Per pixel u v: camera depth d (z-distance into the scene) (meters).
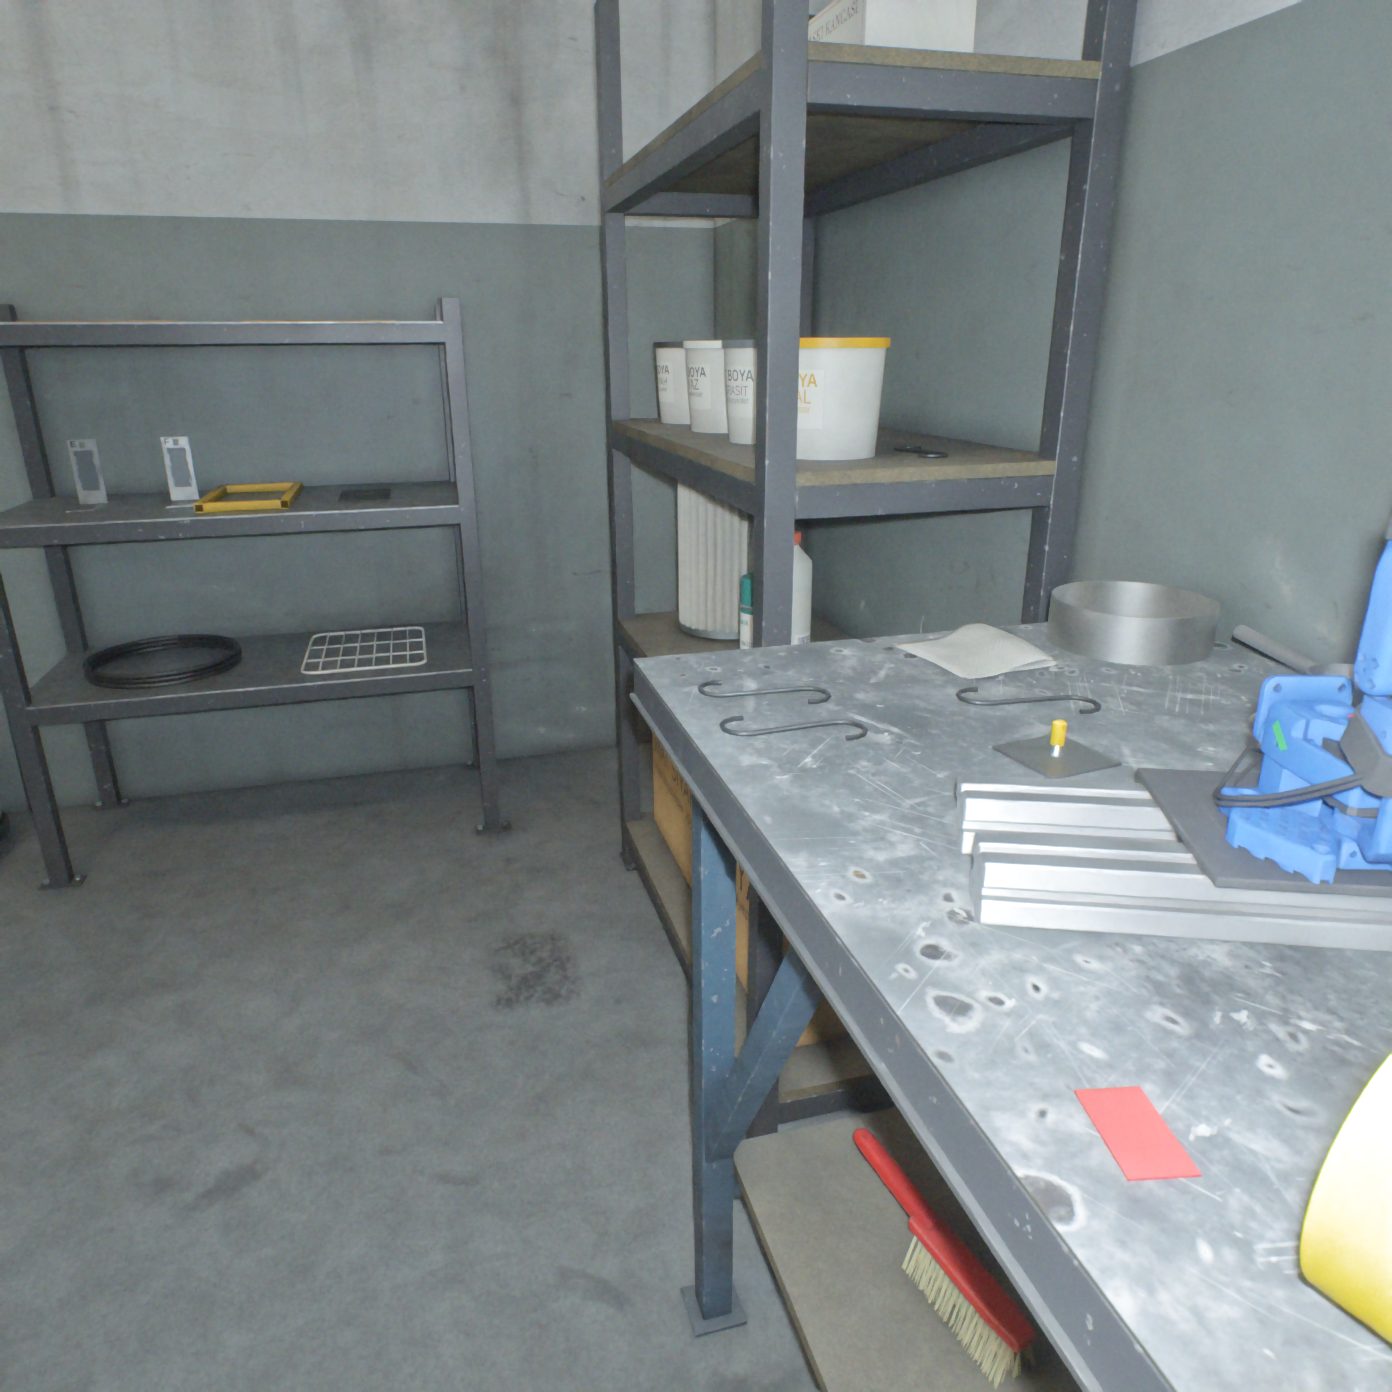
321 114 2.398
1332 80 0.919
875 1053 0.525
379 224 2.504
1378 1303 0.300
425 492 2.506
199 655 2.558
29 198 2.300
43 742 2.684
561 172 2.575
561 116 2.535
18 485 2.478
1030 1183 0.393
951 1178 0.446
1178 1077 0.449
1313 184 0.948
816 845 0.660
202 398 2.523
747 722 0.877
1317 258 0.951
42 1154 1.561
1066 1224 0.375
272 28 2.319
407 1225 1.429
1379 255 0.891
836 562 2.126
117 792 2.746
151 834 2.590
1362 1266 0.300
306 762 2.891
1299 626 1.010
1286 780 0.566
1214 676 0.986
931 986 0.514
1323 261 0.945
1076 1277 0.364
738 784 0.753
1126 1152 0.406
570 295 2.676
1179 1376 0.319
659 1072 1.726
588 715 3.077
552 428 2.774
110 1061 1.764
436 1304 1.311
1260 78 0.994
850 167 1.700
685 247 2.715
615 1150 1.559
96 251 2.366
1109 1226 0.374
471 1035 1.823
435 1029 1.839
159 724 2.749
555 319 2.685
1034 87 1.128
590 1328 1.277
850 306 1.943
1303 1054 0.463
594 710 3.077
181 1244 1.402
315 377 2.576
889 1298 1.039
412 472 2.714
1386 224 0.882
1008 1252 0.410
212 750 2.809
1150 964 0.531
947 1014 0.493
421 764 2.985
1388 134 0.873
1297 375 0.985
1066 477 1.299
